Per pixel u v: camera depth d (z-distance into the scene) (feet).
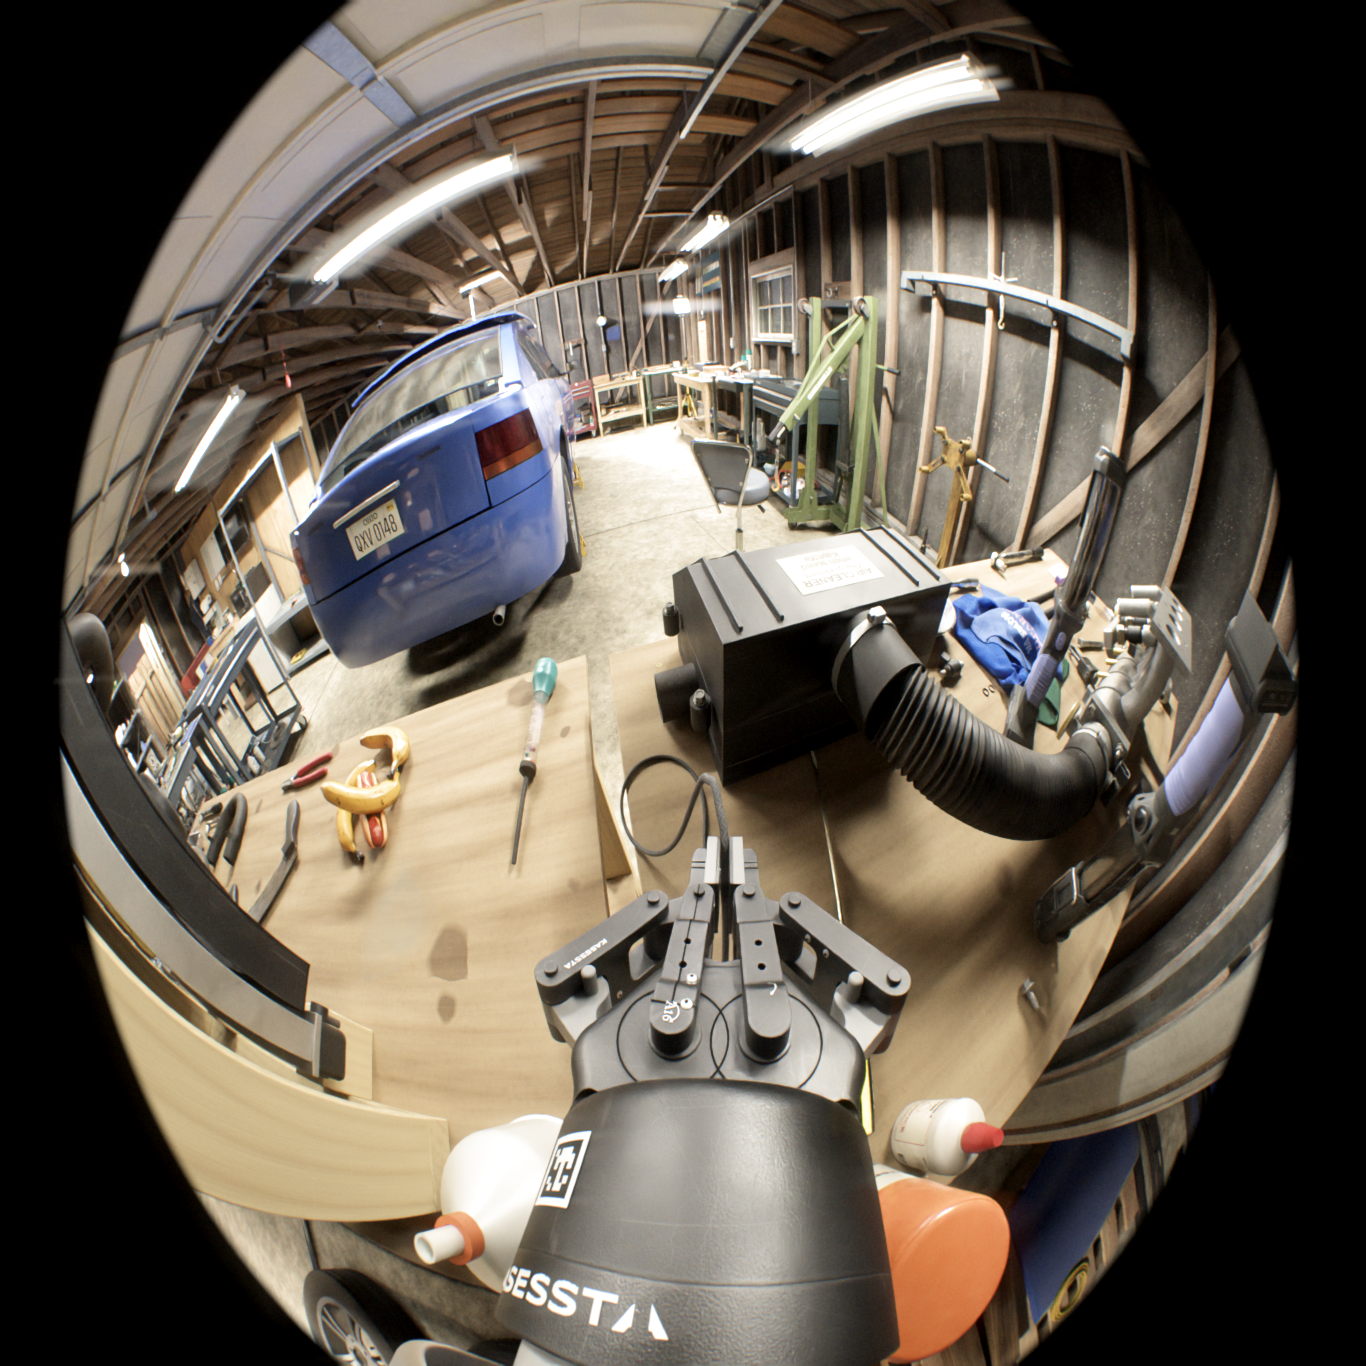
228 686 3.371
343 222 2.253
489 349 16.556
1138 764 0.851
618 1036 0.259
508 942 1.164
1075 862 0.779
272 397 5.401
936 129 1.701
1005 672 1.362
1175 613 0.535
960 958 0.775
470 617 4.942
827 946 0.334
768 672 1.050
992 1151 1.274
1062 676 1.324
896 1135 0.503
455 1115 0.724
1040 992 0.584
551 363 9.477
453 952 1.120
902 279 4.143
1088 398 1.949
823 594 1.057
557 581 8.416
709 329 15.009
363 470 3.258
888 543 1.256
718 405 16.228
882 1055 0.680
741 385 9.919
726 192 8.745
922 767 0.804
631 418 20.201
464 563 4.359
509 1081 0.841
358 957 1.029
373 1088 0.689
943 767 0.772
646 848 1.185
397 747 1.673
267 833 1.373
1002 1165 1.101
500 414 3.878
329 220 3.371
